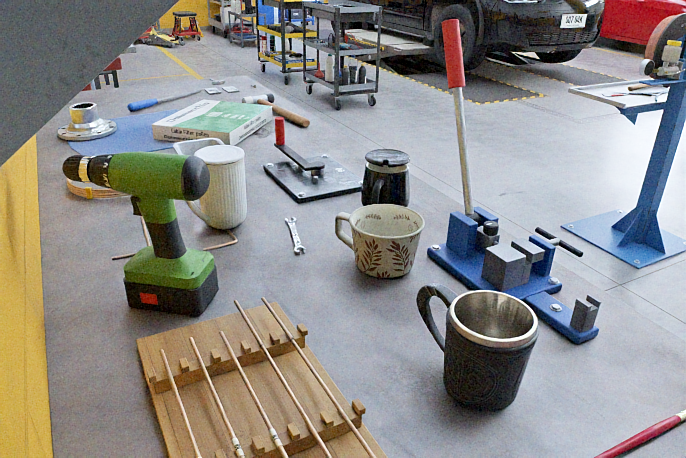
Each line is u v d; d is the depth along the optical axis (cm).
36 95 16.5
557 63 739.6
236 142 135.6
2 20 15.3
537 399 60.5
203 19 938.1
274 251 89.0
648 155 406.5
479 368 55.7
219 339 67.1
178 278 70.4
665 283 247.2
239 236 93.4
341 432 53.9
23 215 75.0
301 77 623.0
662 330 71.8
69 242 90.5
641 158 400.0
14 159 78.6
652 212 270.5
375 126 456.8
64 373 62.7
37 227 91.5
